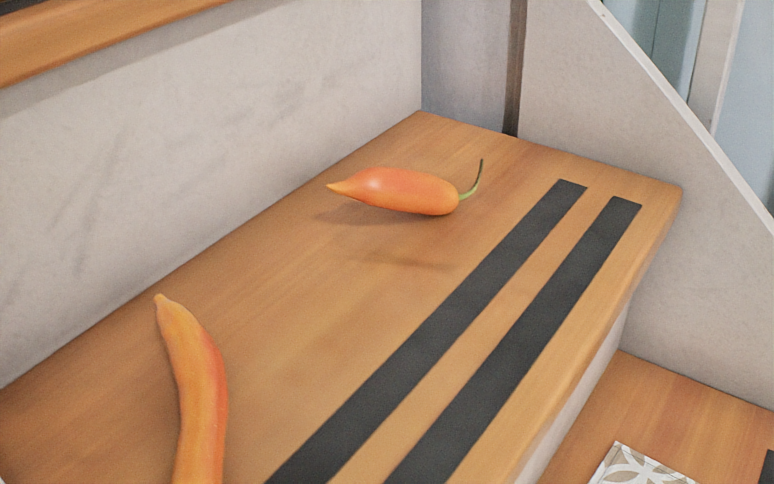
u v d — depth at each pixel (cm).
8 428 32.0
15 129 30.5
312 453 31.0
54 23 28.2
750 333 53.0
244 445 31.5
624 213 47.2
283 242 45.3
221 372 31.7
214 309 39.8
